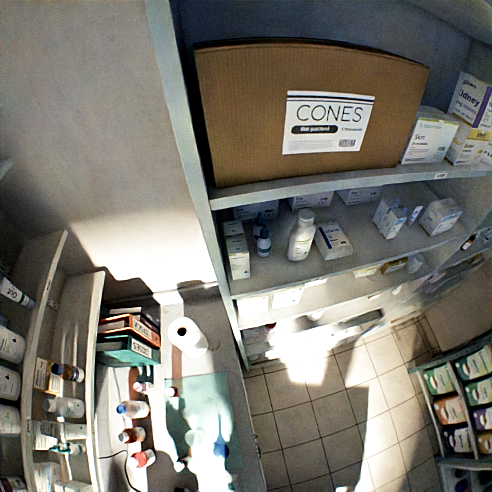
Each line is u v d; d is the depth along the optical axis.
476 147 0.274
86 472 0.348
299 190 0.279
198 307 1.046
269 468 1.161
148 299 1.002
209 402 0.781
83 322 0.634
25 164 0.409
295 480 1.083
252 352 1.075
